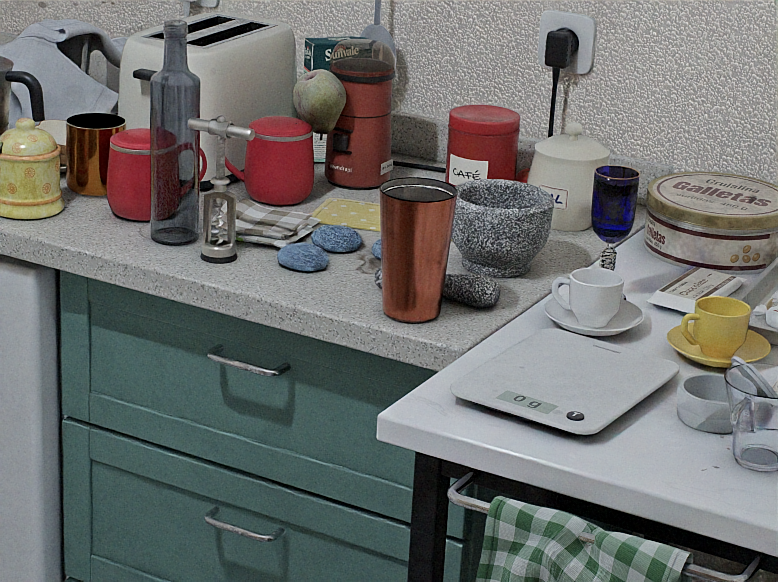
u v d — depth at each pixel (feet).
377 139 8.193
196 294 7.135
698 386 6.224
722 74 8.014
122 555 7.966
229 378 7.375
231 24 8.438
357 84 8.085
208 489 7.580
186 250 7.420
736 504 5.580
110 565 7.993
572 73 8.367
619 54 8.225
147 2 9.431
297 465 7.308
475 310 6.966
